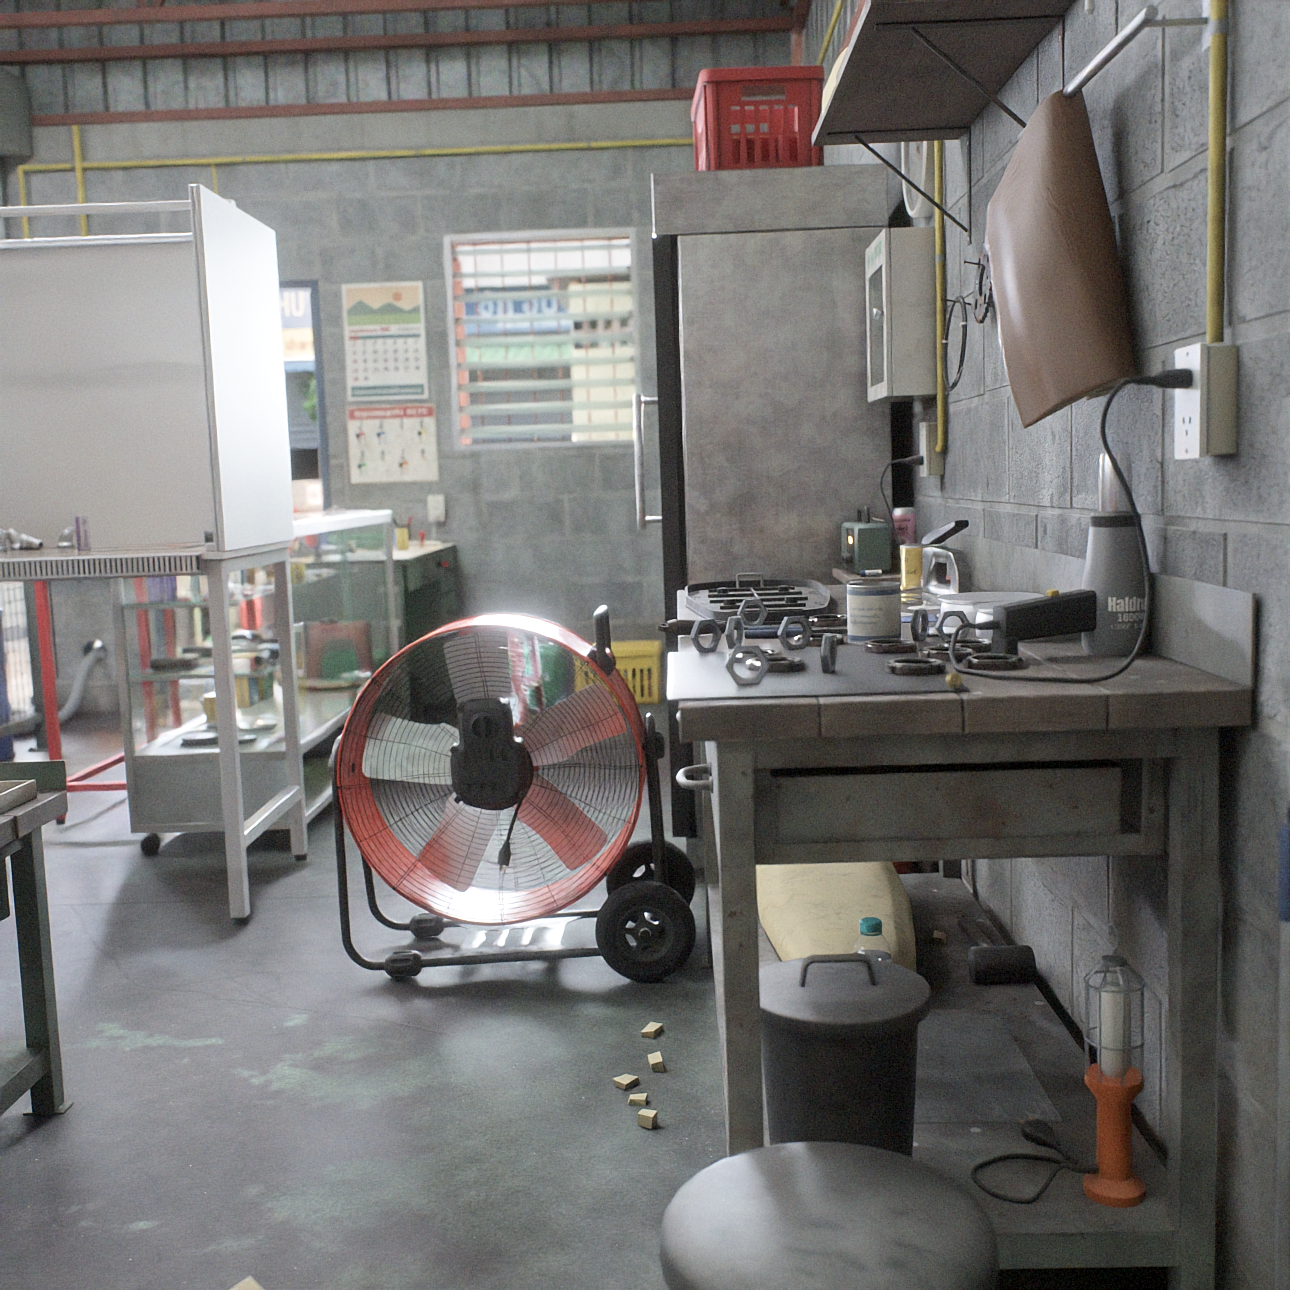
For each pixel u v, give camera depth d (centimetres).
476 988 288.2
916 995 164.8
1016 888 255.0
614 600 667.4
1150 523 177.2
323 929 330.5
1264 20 138.7
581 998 280.5
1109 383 177.1
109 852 409.3
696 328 344.0
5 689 563.2
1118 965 160.3
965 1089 193.2
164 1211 203.6
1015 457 245.5
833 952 226.1
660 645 646.2
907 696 147.6
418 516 665.2
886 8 201.0
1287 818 129.8
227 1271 187.3
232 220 338.9
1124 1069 161.4
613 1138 220.7
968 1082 195.4
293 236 651.8
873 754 151.0
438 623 627.9
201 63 649.3
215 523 323.9
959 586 235.8
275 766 399.1
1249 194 143.6
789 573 350.3
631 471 660.4
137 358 380.9
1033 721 145.9
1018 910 253.9
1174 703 145.4
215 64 649.2
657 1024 262.8
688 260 342.2
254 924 336.2
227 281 333.2
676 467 348.0
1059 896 226.0
